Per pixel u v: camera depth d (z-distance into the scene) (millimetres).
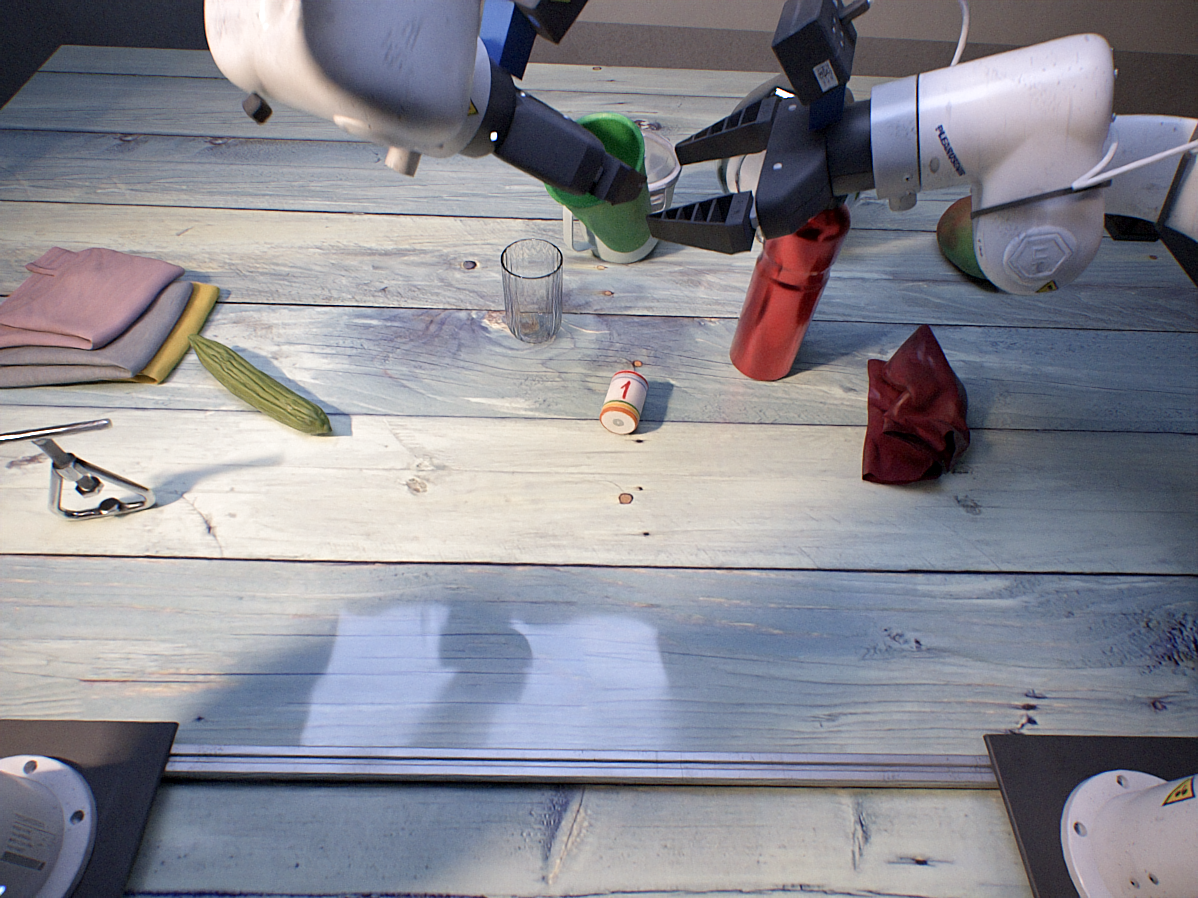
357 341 783
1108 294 876
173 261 850
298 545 632
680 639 593
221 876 482
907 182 469
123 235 875
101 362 705
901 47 1235
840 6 450
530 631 593
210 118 1039
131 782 490
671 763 519
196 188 937
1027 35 1211
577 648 585
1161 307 865
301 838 497
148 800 484
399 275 850
